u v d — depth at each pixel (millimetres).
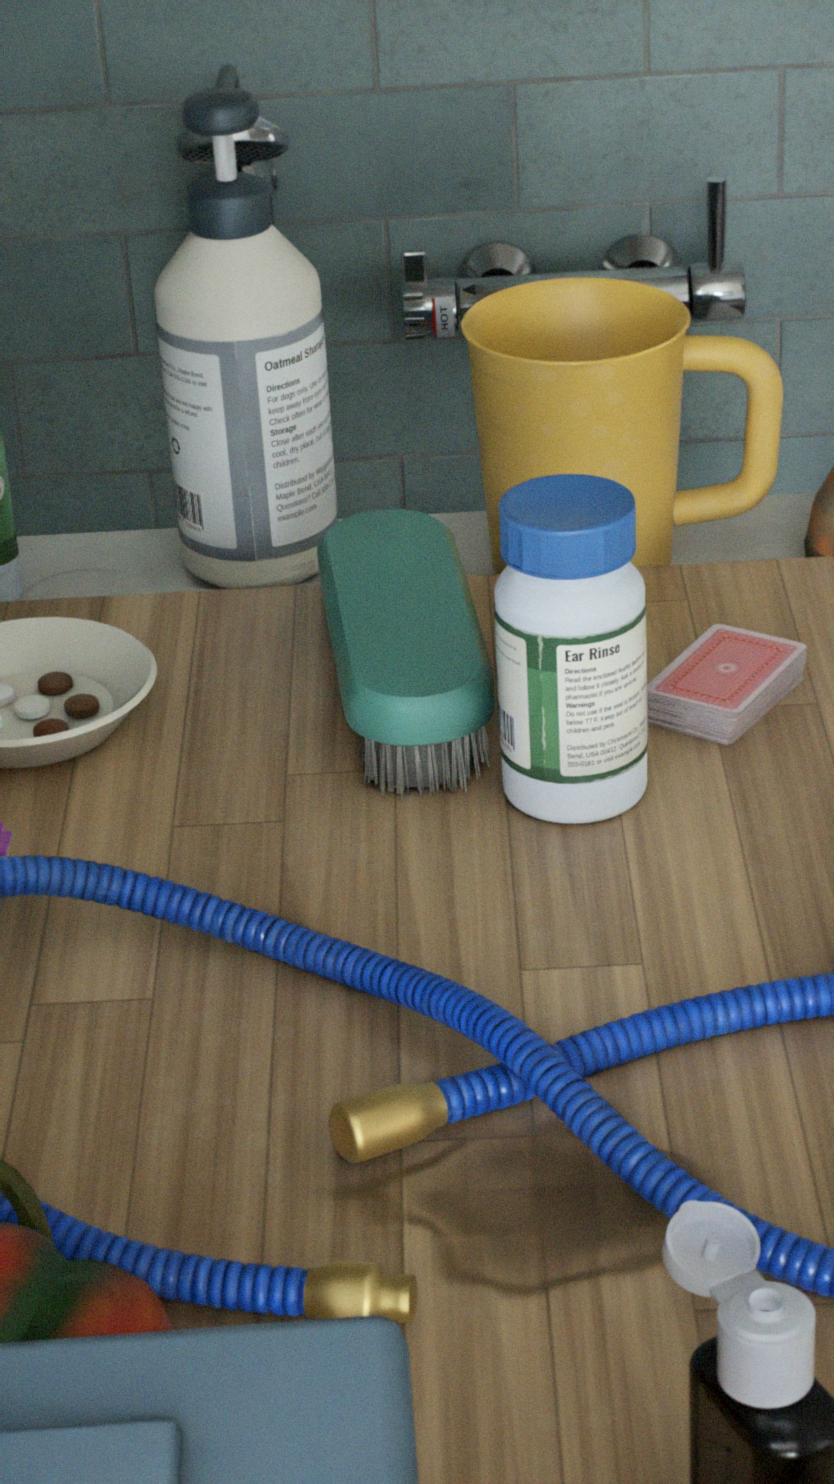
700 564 1145
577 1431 720
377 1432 460
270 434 1191
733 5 2015
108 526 2221
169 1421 460
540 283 1216
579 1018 876
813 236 2105
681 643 1087
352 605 1041
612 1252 779
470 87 2044
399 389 2164
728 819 973
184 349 1177
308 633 1111
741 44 2030
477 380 1174
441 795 998
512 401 1158
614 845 963
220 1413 466
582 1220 791
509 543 932
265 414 1186
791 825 968
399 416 2176
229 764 1025
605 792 968
